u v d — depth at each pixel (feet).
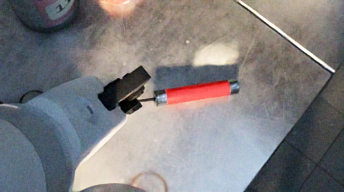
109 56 2.179
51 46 2.173
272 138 2.127
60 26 2.153
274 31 2.268
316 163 5.038
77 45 2.183
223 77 2.188
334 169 5.034
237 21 2.267
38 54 2.159
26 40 2.173
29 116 0.829
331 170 5.029
